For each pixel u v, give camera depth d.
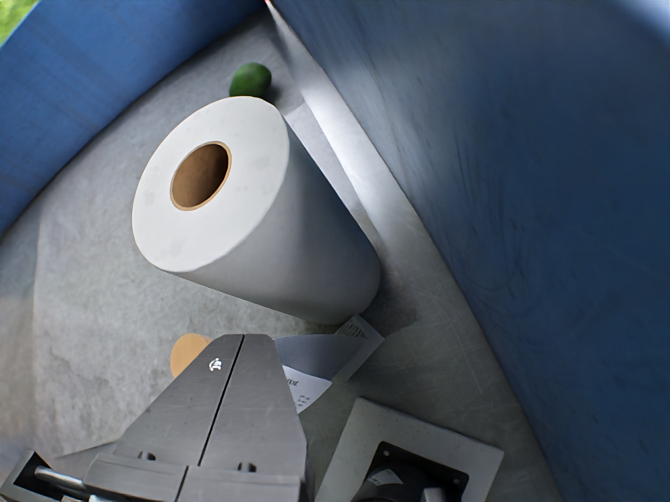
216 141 0.182
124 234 0.544
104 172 0.651
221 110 0.192
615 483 0.092
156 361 0.426
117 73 0.632
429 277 0.339
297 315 0.288
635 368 0.062
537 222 0.087
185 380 0.125
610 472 0.095
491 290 0.186
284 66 0.538
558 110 0.054
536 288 0.112
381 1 0.106
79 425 0.445
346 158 0.426
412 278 0.345
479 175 0.116
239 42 0.625
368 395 0.320
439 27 0.080
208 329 0.412
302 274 0.209
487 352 0.294
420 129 0.162
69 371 0.493
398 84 0.153
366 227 0.380
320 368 0.262
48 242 0.664
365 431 0.295
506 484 0.245
